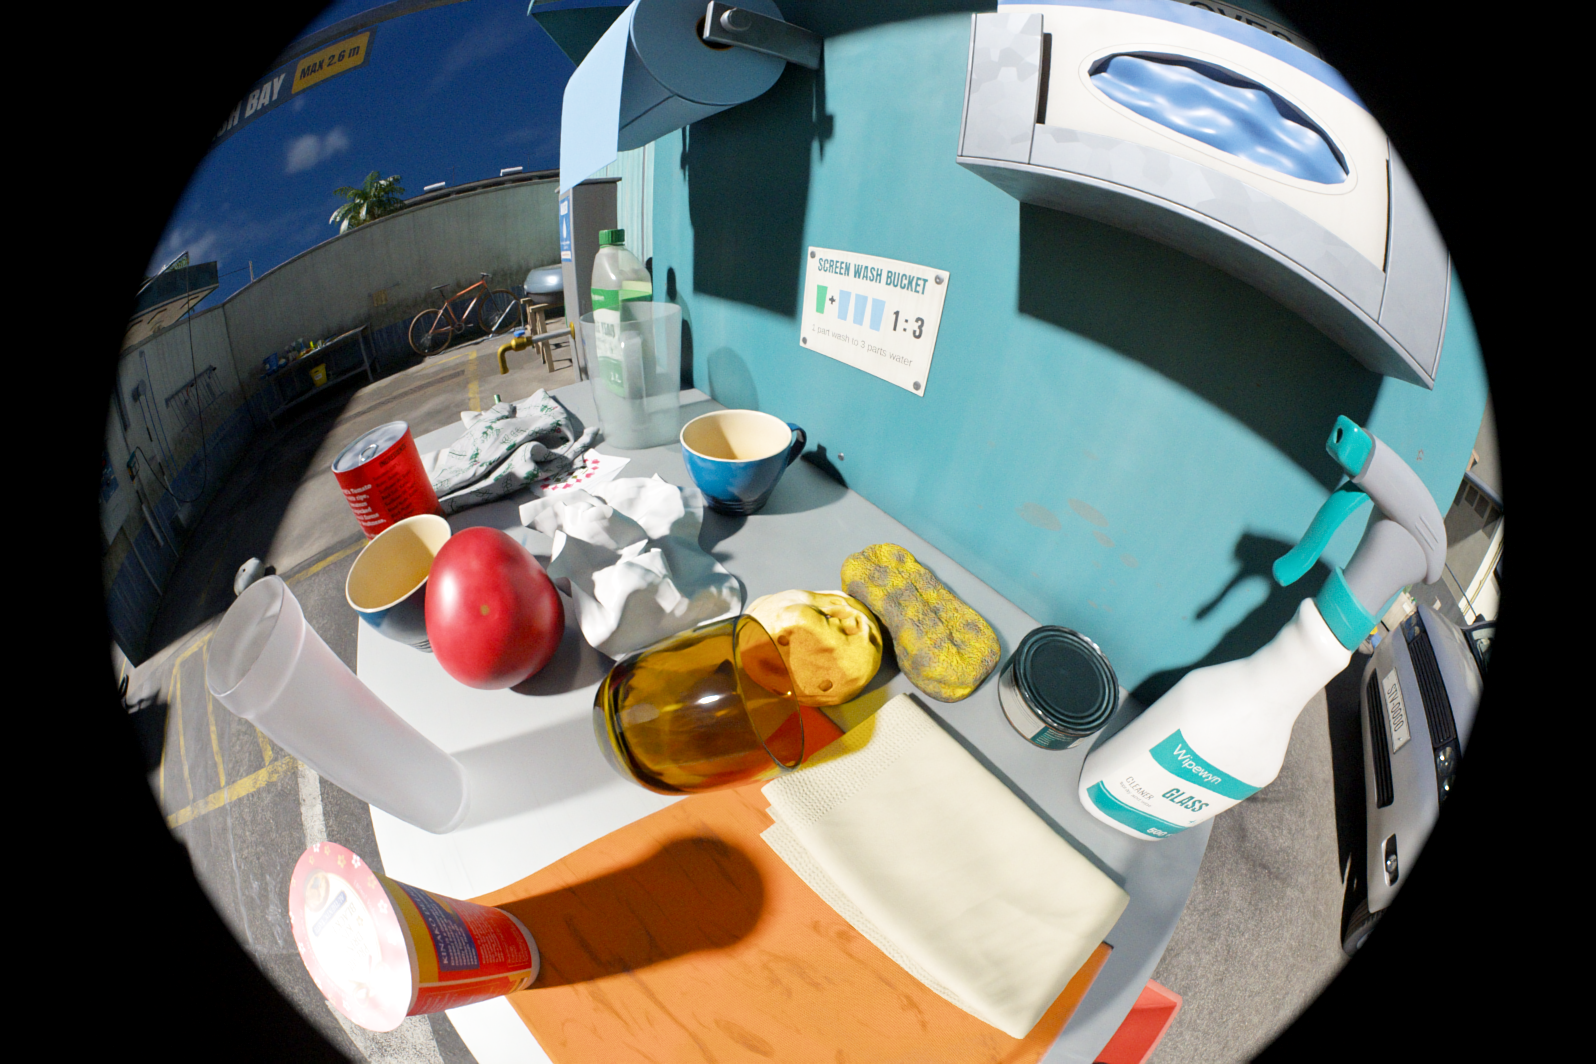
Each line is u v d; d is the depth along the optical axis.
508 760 0.179
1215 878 0.542
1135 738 0.156
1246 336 0.118
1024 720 0.215
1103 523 0.231
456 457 0.394
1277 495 0.128
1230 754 0.099
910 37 0.156
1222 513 0.161
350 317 2.982
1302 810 0.547
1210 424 0.154
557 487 0.381
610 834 0.160
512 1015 0.062
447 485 0.349
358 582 0.183
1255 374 0.121
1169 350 0.159
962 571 0.341
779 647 0.225
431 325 4.050
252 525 1.229
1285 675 0.083
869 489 0.398
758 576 0.318
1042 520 0.268
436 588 0.169
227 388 1.456
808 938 0.131
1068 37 0.066
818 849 0.159
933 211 0.233
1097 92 0.078
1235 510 0.154
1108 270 0.167
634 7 0.120
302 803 0.438
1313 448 0.101
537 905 0.119
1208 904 0.477
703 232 0.438
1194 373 0.152
